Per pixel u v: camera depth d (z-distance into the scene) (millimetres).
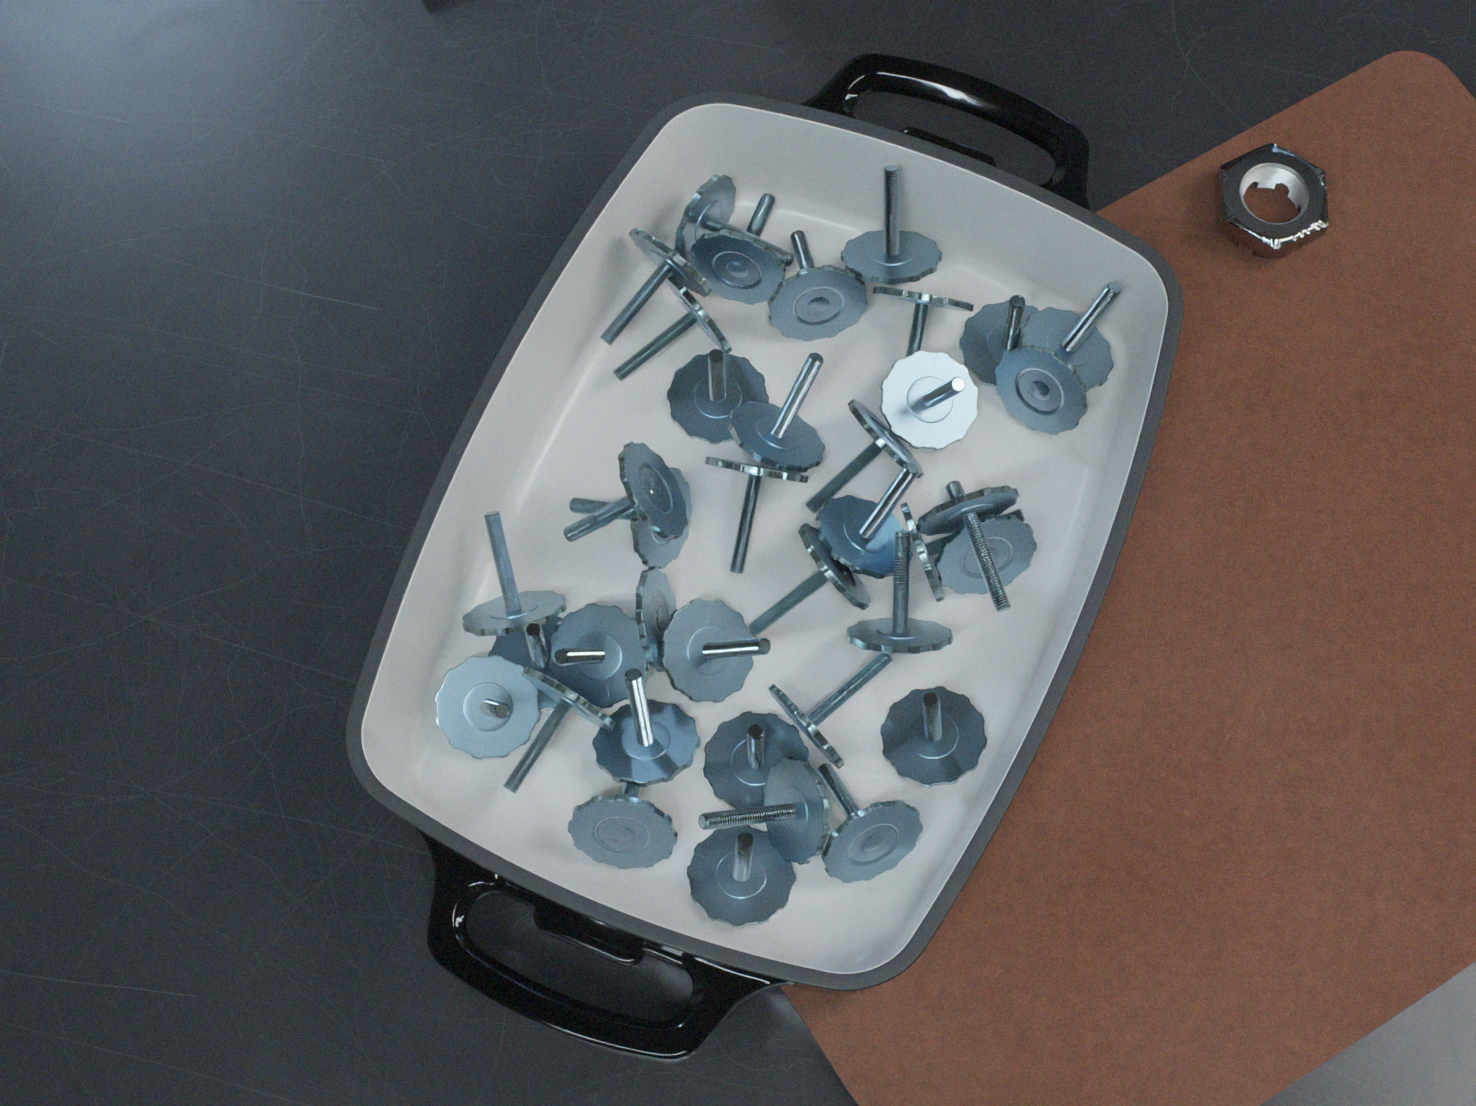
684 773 923
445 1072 893
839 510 947
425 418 985
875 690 935
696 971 849
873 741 928
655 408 976
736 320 990
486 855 856
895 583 921
